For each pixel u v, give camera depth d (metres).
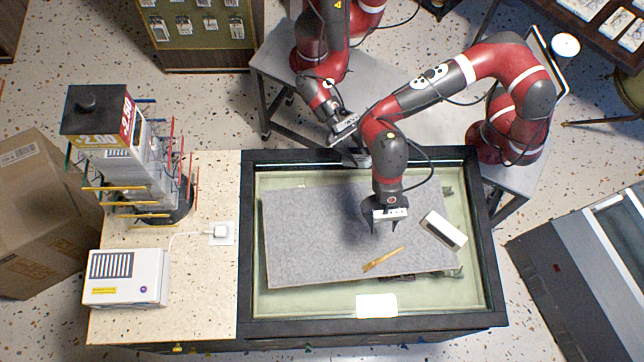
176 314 1.423
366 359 2.226
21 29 2.878
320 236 1.533
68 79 2.759
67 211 1.907
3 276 1.962
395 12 3.061
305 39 1.759
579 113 2.816
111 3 2.992
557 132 2.758
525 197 1.839
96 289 1.317
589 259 2.142
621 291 2.091
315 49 1.859
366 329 1.429
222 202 1.569
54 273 2.191
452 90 1.221
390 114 1.204
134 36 2.899
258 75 2.078
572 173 2.657
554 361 2.258
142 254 1.361
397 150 1.129
